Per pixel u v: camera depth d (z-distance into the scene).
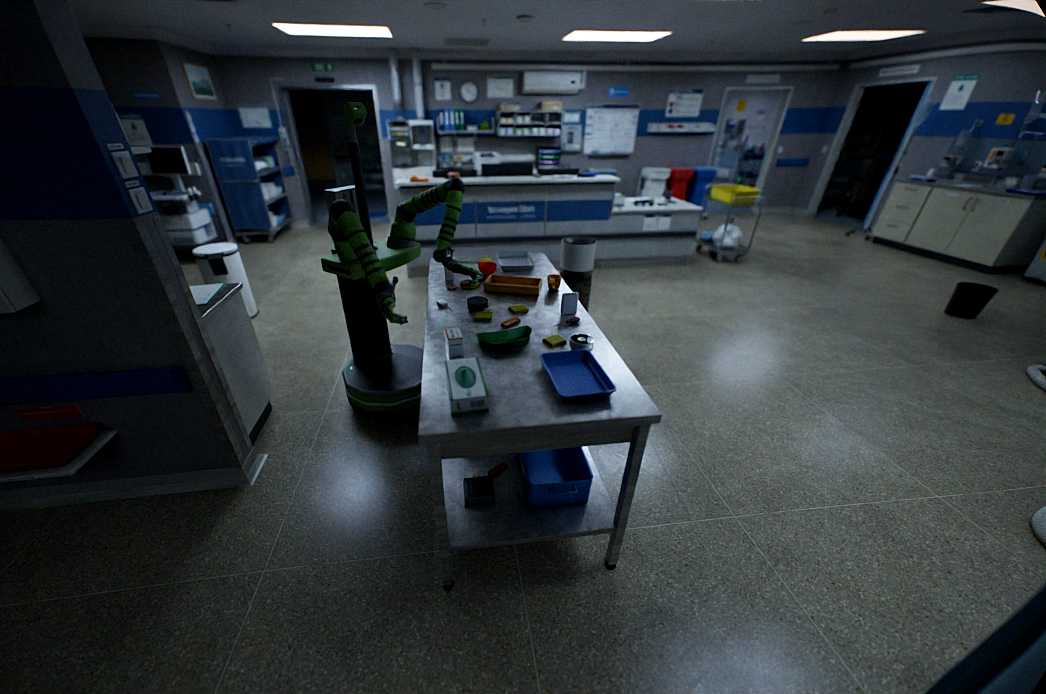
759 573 1.769
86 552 1.880
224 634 1.576
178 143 5.417
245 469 2.211
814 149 7.696
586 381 1.503
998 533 1.950
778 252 5.843
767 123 8.751
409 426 2.613
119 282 1.651
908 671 1.474
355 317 2.544
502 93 6.644
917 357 3.324
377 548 1.877
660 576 1.757
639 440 1.415
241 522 2.000
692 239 5.153
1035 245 4.832
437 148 6.930
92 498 2.131
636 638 1.551
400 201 4.518
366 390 2.512
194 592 1.714
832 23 4.686
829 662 1.493
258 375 2.558
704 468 2.291
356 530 1.959
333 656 1.506
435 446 1.316
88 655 1.529
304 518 2.018
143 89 5.111
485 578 1.754
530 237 4.871
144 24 4.682
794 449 2.418
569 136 6.989
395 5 3.692
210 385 1.950
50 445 1.881
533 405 1.387
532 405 1.387
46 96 1.348
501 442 1.395
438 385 1.490
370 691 1.416
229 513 2.046
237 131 6.472
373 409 2.572
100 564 1.829
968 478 2.237
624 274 5.051
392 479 2.234
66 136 1.403
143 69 5.020
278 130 6.529
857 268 5.221
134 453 2.060
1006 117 5.134
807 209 7.906
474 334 1.831
